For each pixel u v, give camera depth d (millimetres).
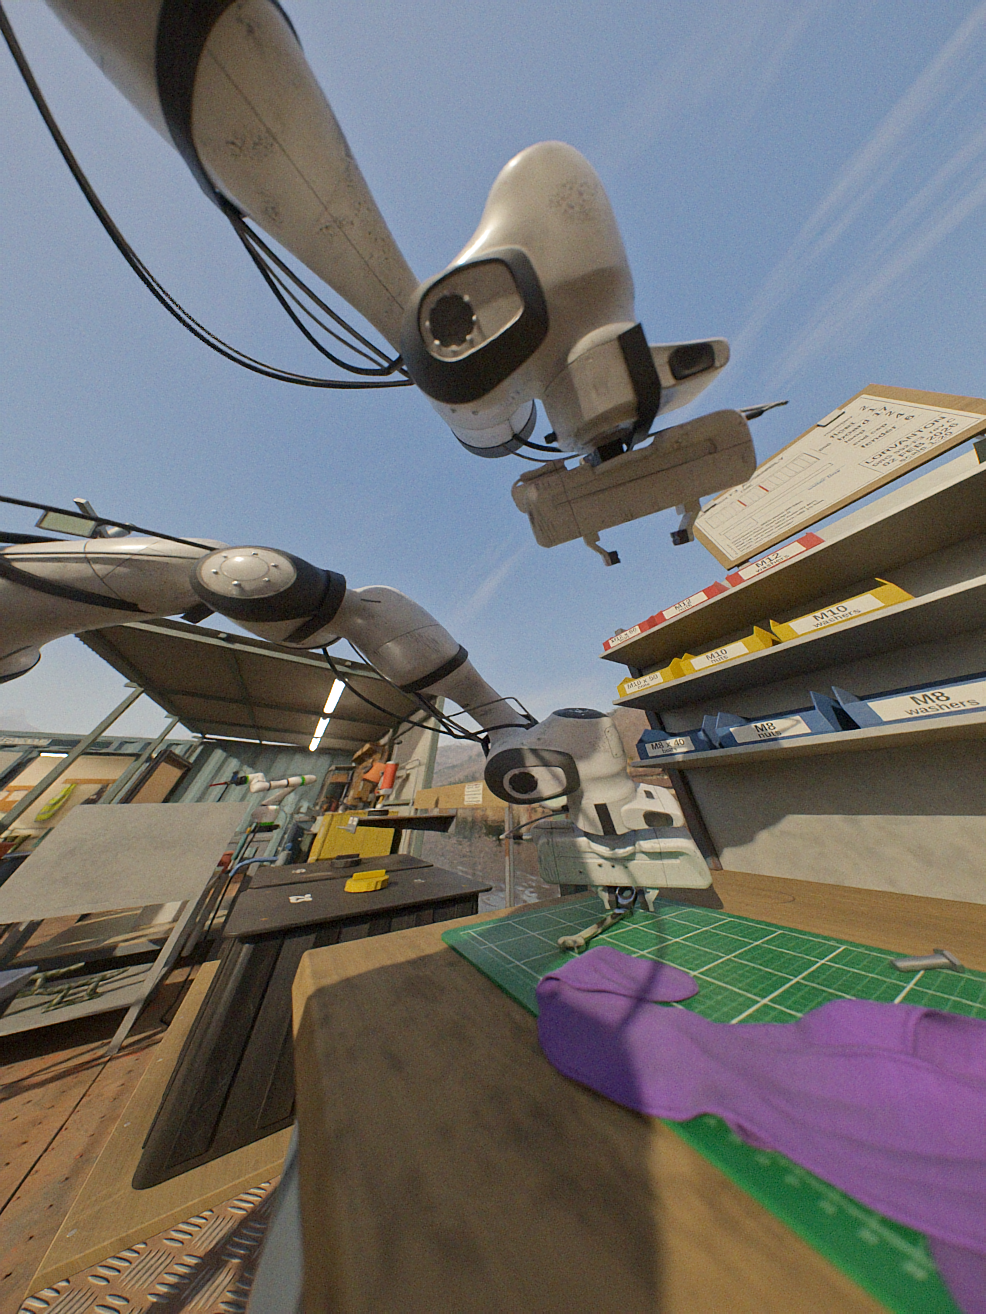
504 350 207
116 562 283
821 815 494
